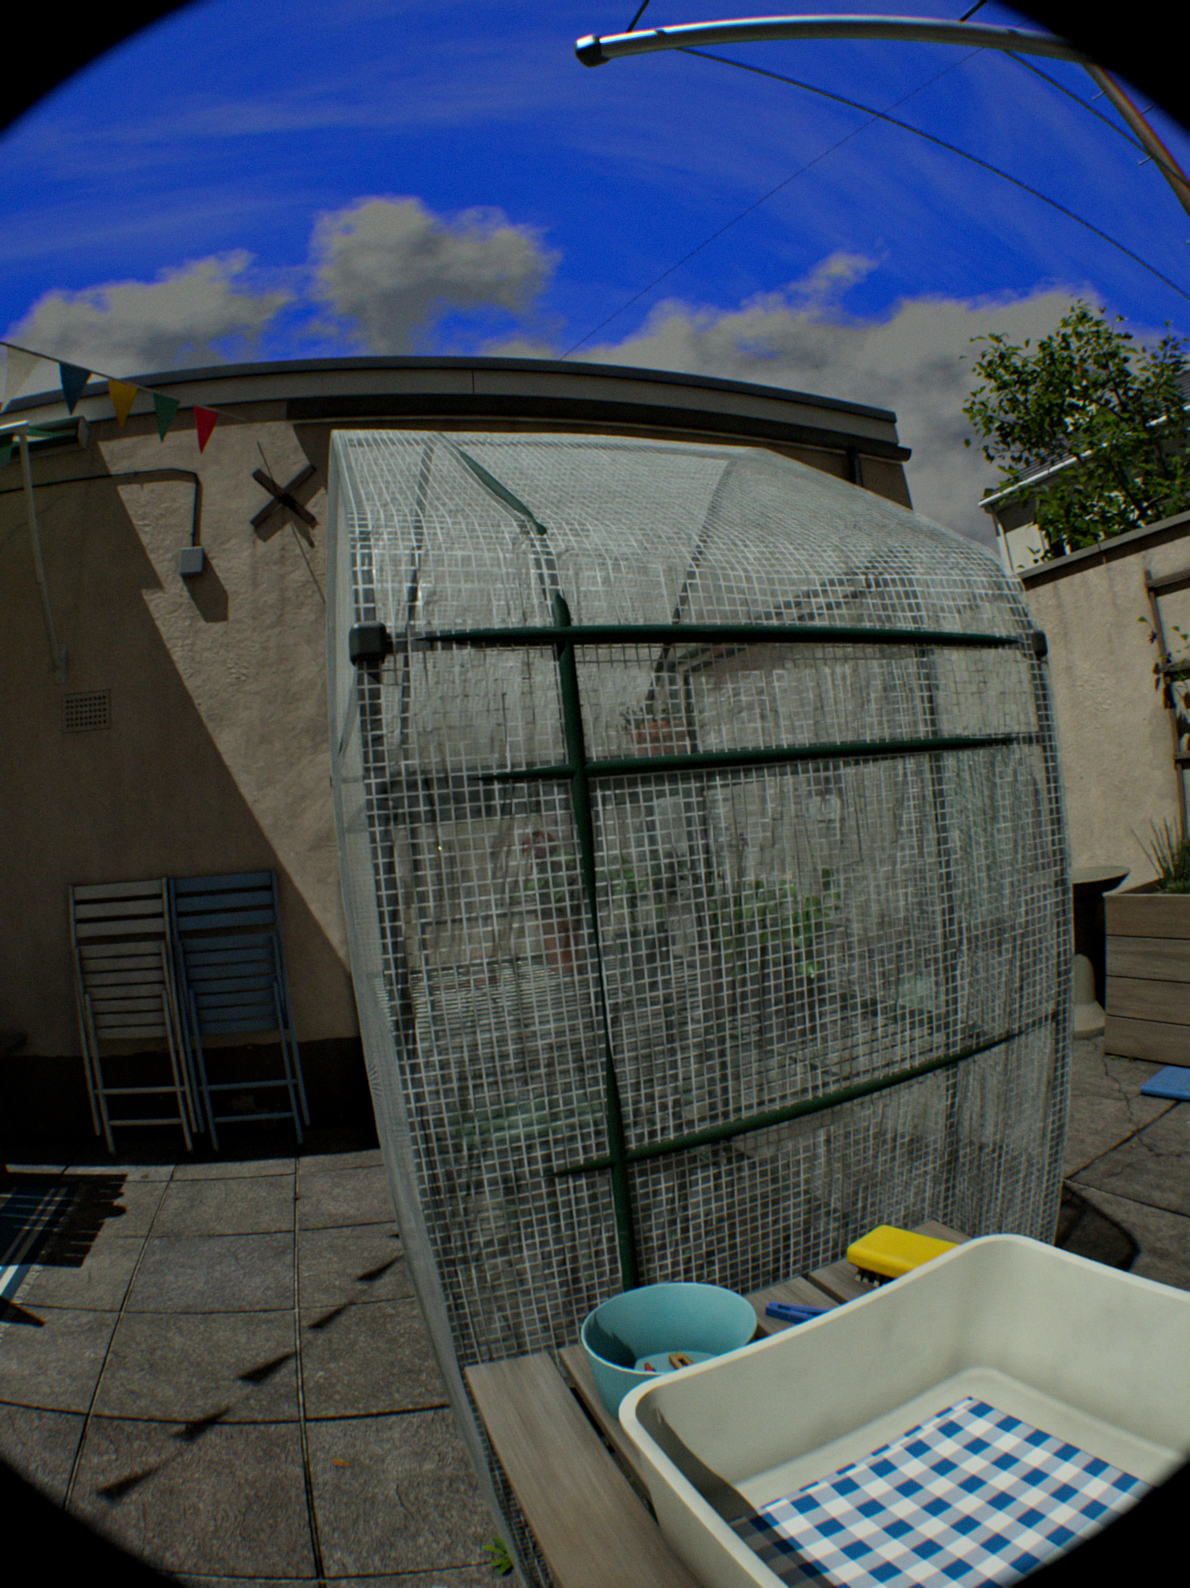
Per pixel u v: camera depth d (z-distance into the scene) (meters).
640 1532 0.344
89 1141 2.575
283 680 3.010
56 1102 2.564
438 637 0.637
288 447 3.053
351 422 3.145
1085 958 2.871
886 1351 0.428
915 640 0.794
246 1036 2.867
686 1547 0.294
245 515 2.985
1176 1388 0.280
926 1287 0.444
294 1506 0.839
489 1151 1.517
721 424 3.601
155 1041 2.742
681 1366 0.533
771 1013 0.903
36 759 2.653
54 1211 1.882
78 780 2.712
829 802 1.126
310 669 3.047
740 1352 0.398
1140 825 2.893
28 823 2.627
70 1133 2.569
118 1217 1.939
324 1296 1.625
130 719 2.799
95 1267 1.594
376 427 3.179
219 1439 0.994
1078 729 3.204
